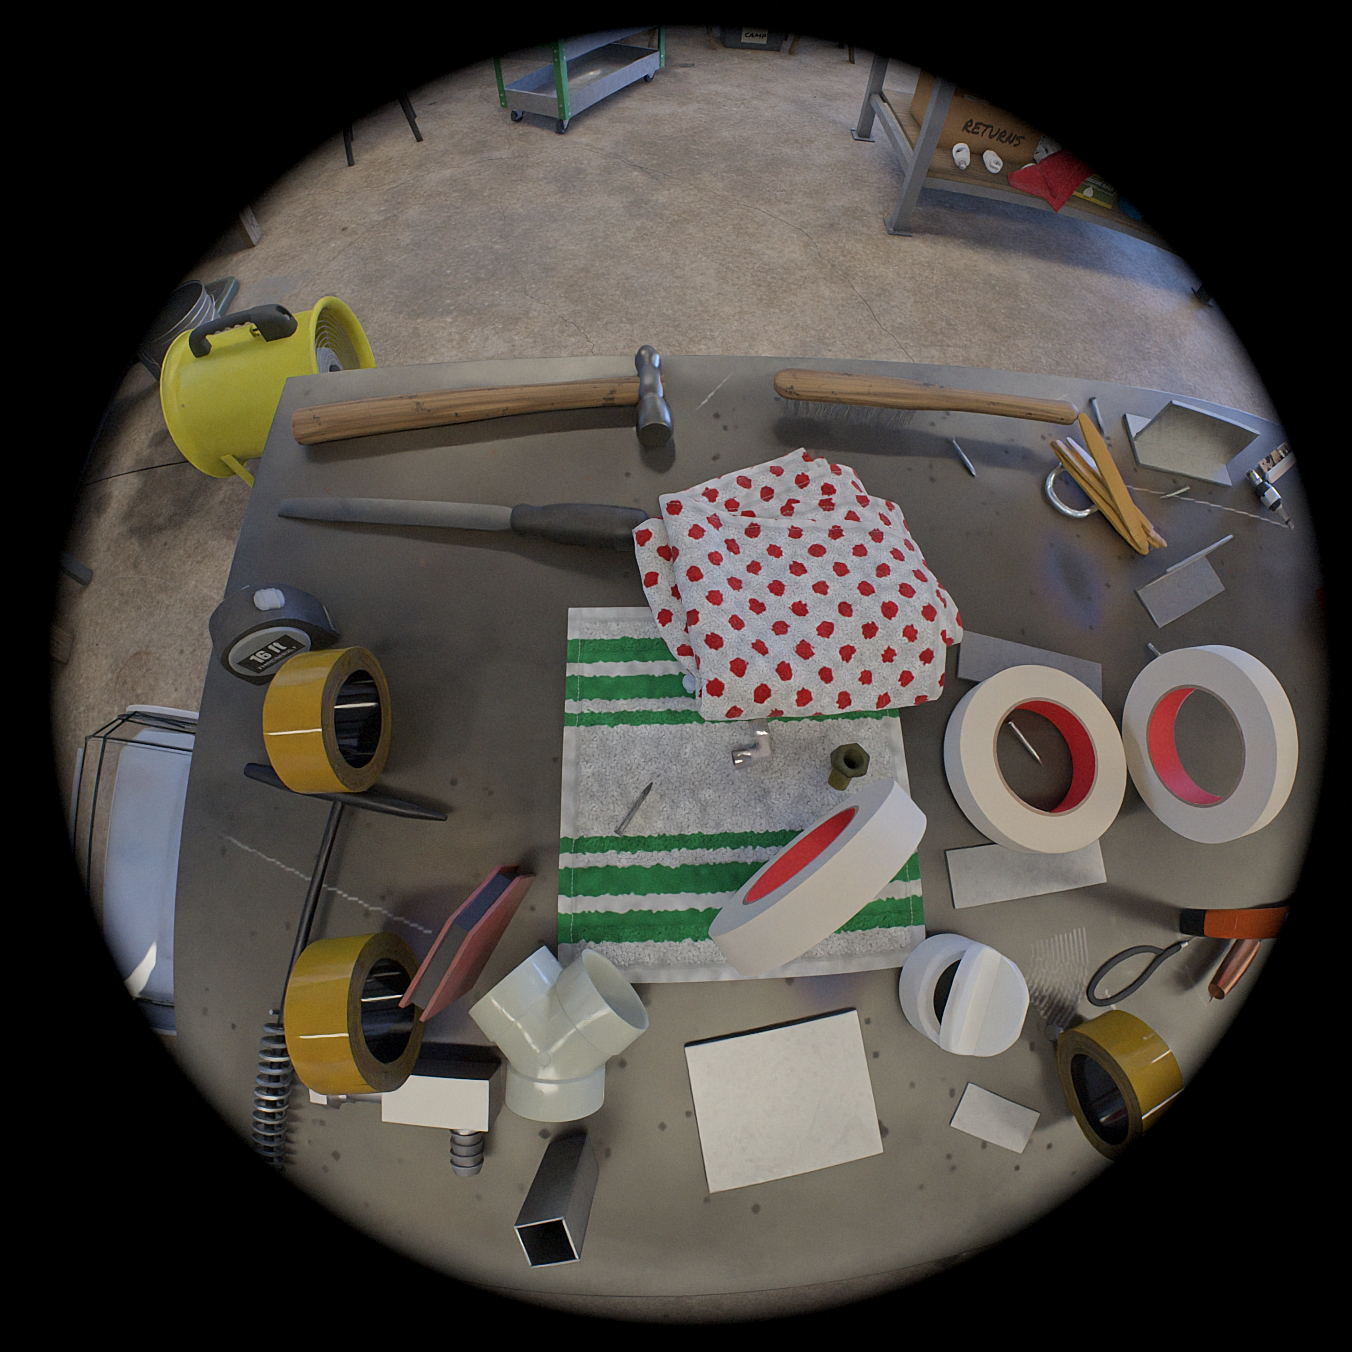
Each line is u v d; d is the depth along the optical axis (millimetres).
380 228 1739
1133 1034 281
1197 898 360
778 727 383
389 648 394
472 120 1980
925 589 389
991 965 314
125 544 1351
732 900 325
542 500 434
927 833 370
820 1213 299
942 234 1814
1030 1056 329
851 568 387
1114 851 369
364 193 1813
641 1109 316
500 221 1749
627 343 1585
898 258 1755
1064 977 344
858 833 241
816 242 1759
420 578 411
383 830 358
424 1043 321
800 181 1869
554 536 406
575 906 345
